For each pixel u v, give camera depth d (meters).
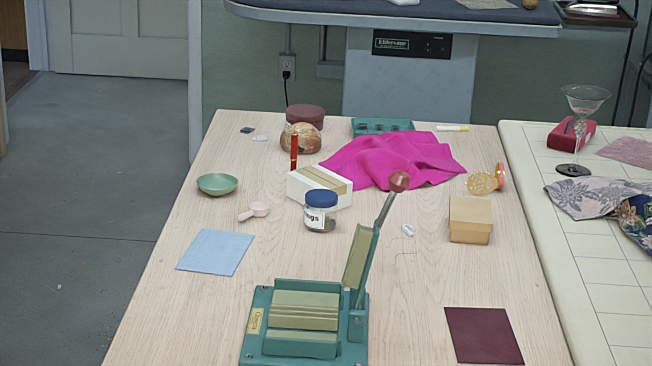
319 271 1.777
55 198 4.003
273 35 4.115
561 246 1.872
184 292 1.686
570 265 1.802
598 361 1.514
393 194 1.480
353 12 3.512
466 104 3.726
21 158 4.370
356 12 3.511
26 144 4.524
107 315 3.201
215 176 2.111
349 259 1.525
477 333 1.604
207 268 1.762
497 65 4.120
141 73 5.488
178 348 1.528
